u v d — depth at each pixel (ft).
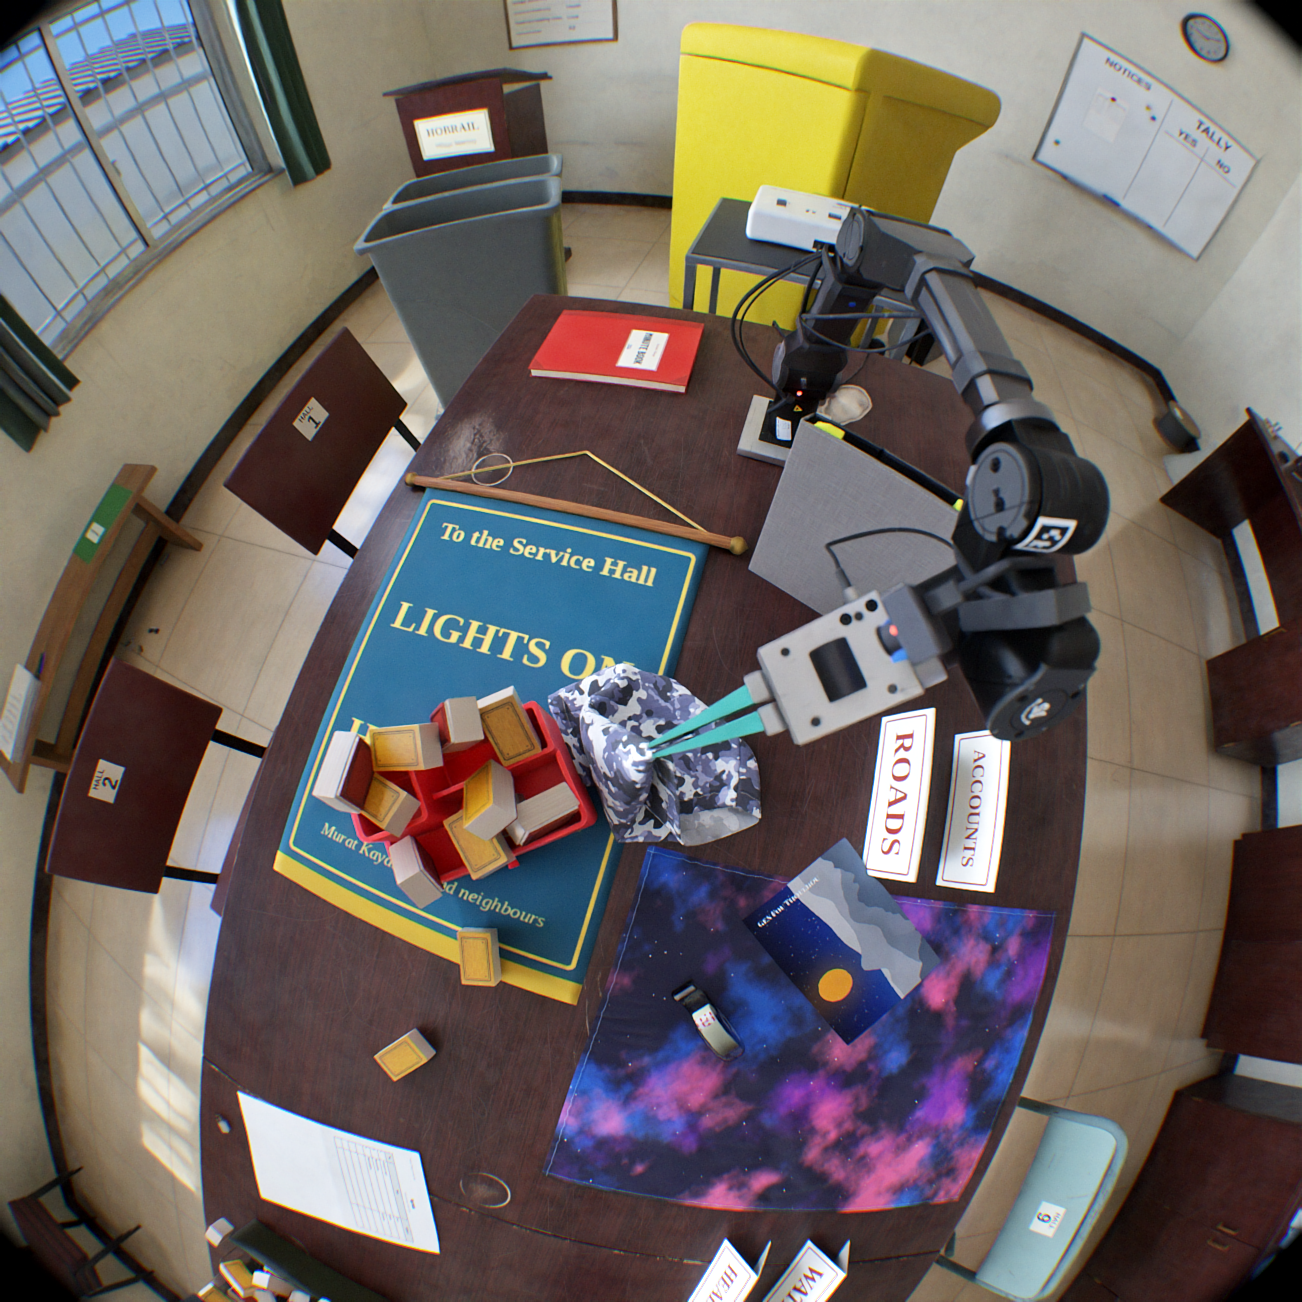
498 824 1.222
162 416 4.380
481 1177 1.133
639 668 1.900
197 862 3.644
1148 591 4.854
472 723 1.267
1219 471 4.312
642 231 7.651
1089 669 0.594
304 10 2.080
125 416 3.793
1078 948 3.344
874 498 1.308
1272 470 3.582
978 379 0.705
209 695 4.325
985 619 0.702
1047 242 5.843
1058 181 4.600
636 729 1.748
